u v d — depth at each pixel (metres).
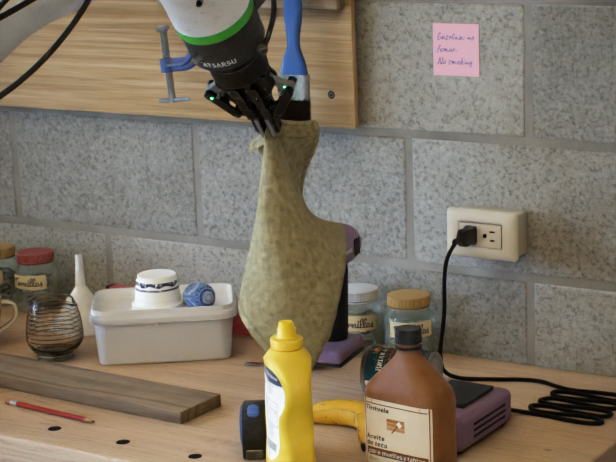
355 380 2.492
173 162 2.826
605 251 2.432
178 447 2.243
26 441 2.294
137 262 2.916
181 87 2.745
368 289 2.601
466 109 2.505
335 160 2.650
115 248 2.936
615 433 2.229
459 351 2.601
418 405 2.051
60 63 2.874
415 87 2.544
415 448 2.066
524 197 2.484
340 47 2.565
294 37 2.535
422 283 2.611
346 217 2.662
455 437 2.086
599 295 2.452
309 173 2.681
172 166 2.829
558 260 2.476
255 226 2.273
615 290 2.438
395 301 2.543
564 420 2.279
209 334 2.604
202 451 2.224
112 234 2.935
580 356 2.490
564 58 2.402
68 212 2.978
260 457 2.183
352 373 2.525
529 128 2.457
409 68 2.543
